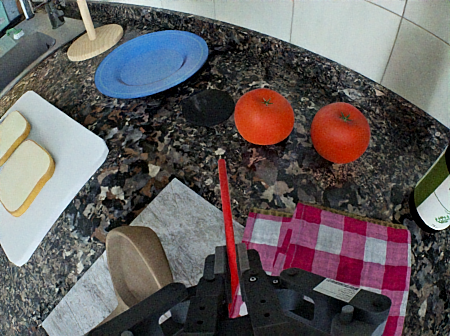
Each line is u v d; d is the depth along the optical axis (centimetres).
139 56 43.0
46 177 27.4
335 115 26.1
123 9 53.6
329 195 27.1
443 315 17.4
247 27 40.2
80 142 31.2
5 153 29.8
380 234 22.8
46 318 19.3
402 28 23.6
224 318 9.6
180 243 24.8
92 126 34.4
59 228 25.7
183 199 27.4
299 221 24.3
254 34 38.6
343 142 25.0
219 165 18.7
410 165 28.6
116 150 31.7
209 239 24.9
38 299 20.5
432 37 21.3
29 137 32.7
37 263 23.0
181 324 11.6
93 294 21.5
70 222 26.1
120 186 28.7
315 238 23.3
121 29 49.6
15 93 43.1
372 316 7.8
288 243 23.2
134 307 10.3
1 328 17.1
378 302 8.0
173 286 11.9
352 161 27.5
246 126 27.8
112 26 51.3
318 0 28.8
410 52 25.1
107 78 37.9
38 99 38.1
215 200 27.4
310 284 10.7
